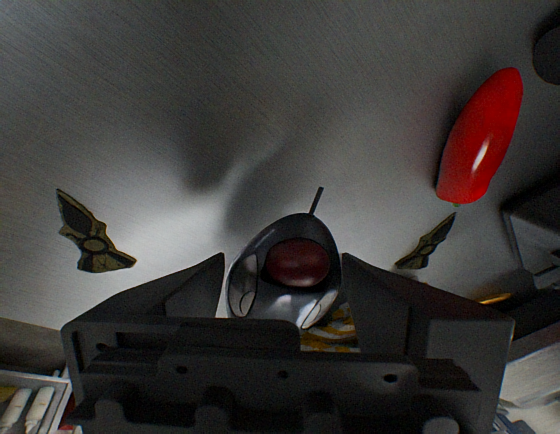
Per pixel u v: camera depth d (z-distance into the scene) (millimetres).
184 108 132
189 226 178
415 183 191
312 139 155
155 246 183
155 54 116
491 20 132
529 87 159
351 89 141
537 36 141
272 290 121
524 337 316
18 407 1343
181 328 65
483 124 141
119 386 53
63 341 68
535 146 190
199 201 167
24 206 148
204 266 118
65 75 114
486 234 248
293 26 118
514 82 128
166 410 53
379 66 136
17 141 127
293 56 126
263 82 131
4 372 1321
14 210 148
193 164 151
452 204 195
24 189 142
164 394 55
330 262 128
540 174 210
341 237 212
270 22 116
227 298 143
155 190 157
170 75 122
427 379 52
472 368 66
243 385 52
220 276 137
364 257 234
